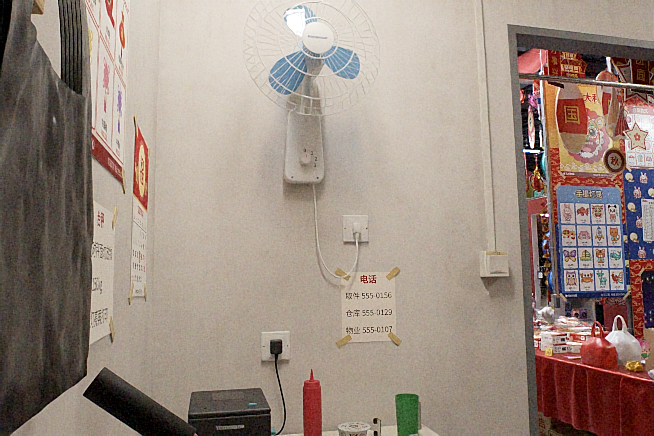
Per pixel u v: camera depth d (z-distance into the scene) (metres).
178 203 1.575
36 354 0.317
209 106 1.629
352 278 1.668
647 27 2.058
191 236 1.573
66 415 0.599
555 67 2.701
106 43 0.804
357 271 1.677
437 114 1.802
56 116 0.355
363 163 1.722
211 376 1.541
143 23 1.243
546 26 1.947
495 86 1.867
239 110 1.649
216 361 1.549
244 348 1.572
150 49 1.394
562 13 1.970
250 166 1.637
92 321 0.728
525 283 1.803
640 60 2.351
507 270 1.750
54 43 0.542
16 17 0.274
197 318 1.551
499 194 1.822
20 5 0.279
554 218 3.476
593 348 2.881
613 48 2.045
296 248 1.641
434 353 1.704
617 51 2.073
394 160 1.747
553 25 1.954
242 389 1.418
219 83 1.644
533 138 5.615
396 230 1.722
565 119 2.779
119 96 0.927
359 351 1.649
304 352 1.610
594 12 2.006
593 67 5.533
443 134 1.799
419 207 1.749
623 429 2.578
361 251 1.687
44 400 0.335
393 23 1.804
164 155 1.582
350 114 1.731
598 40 1.991
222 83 1.646
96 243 0.752
